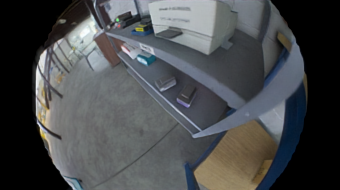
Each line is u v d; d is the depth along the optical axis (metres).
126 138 0.787
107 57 1.241
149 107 0.955
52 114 1.118
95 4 0.257
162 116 0.887
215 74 0.139
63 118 0.975
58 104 1.304
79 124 0.891
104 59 1.796
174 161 0.643
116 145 0.745
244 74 0.134
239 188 0.240
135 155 0.690
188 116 0.444
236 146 0.474
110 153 0.690
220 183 0.337
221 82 0.130
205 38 0.136
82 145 0.704
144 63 0.689
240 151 0.443
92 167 0.545
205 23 0.111
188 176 0.349
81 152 0.637
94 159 0.620
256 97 0.081
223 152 0.476
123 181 0.514
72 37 2.668
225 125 0.191
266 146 0.369
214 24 0.103
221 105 0.450
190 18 0.122
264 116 0.473
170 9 0.129
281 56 0.137
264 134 0.440
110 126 0.867
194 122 0.423
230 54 0.169
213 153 0.488
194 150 0.679
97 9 0.359
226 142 0.511
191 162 0.621
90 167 0.536
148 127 0.838
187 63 0.161
